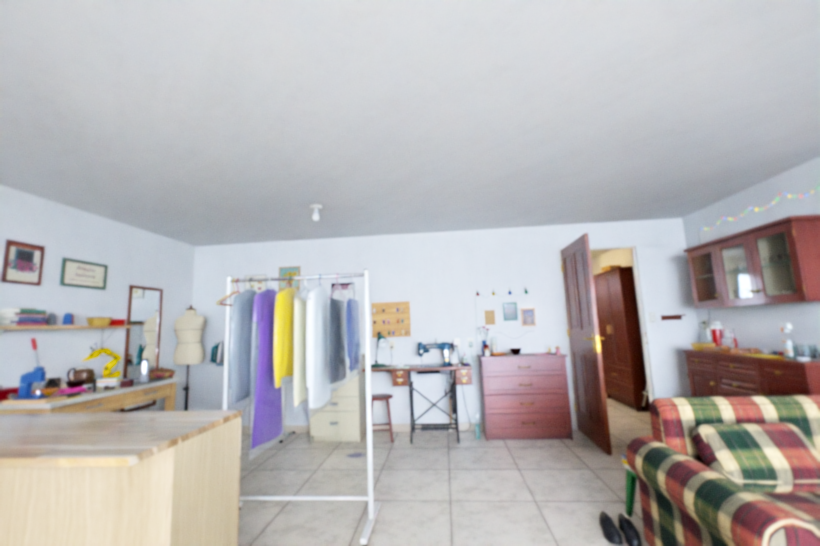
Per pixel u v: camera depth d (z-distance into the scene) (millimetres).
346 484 2922
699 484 1458
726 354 3244
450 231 4605
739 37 1554
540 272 4443
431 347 4159
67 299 3202
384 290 4588
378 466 3277
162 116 1966
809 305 2907
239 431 1610
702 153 2652
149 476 1223
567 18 1424
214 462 1423
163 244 4345
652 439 1937
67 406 2497
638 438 1979
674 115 2138
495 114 2061
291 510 2532
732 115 2161
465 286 4503
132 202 3212
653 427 1975
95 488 1233
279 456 3632
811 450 1615
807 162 2867
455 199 3436
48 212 3081
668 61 1684
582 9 1386
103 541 1206
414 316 4510
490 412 3887
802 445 1632
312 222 4005
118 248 3734
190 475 1287
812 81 1869
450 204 3573
